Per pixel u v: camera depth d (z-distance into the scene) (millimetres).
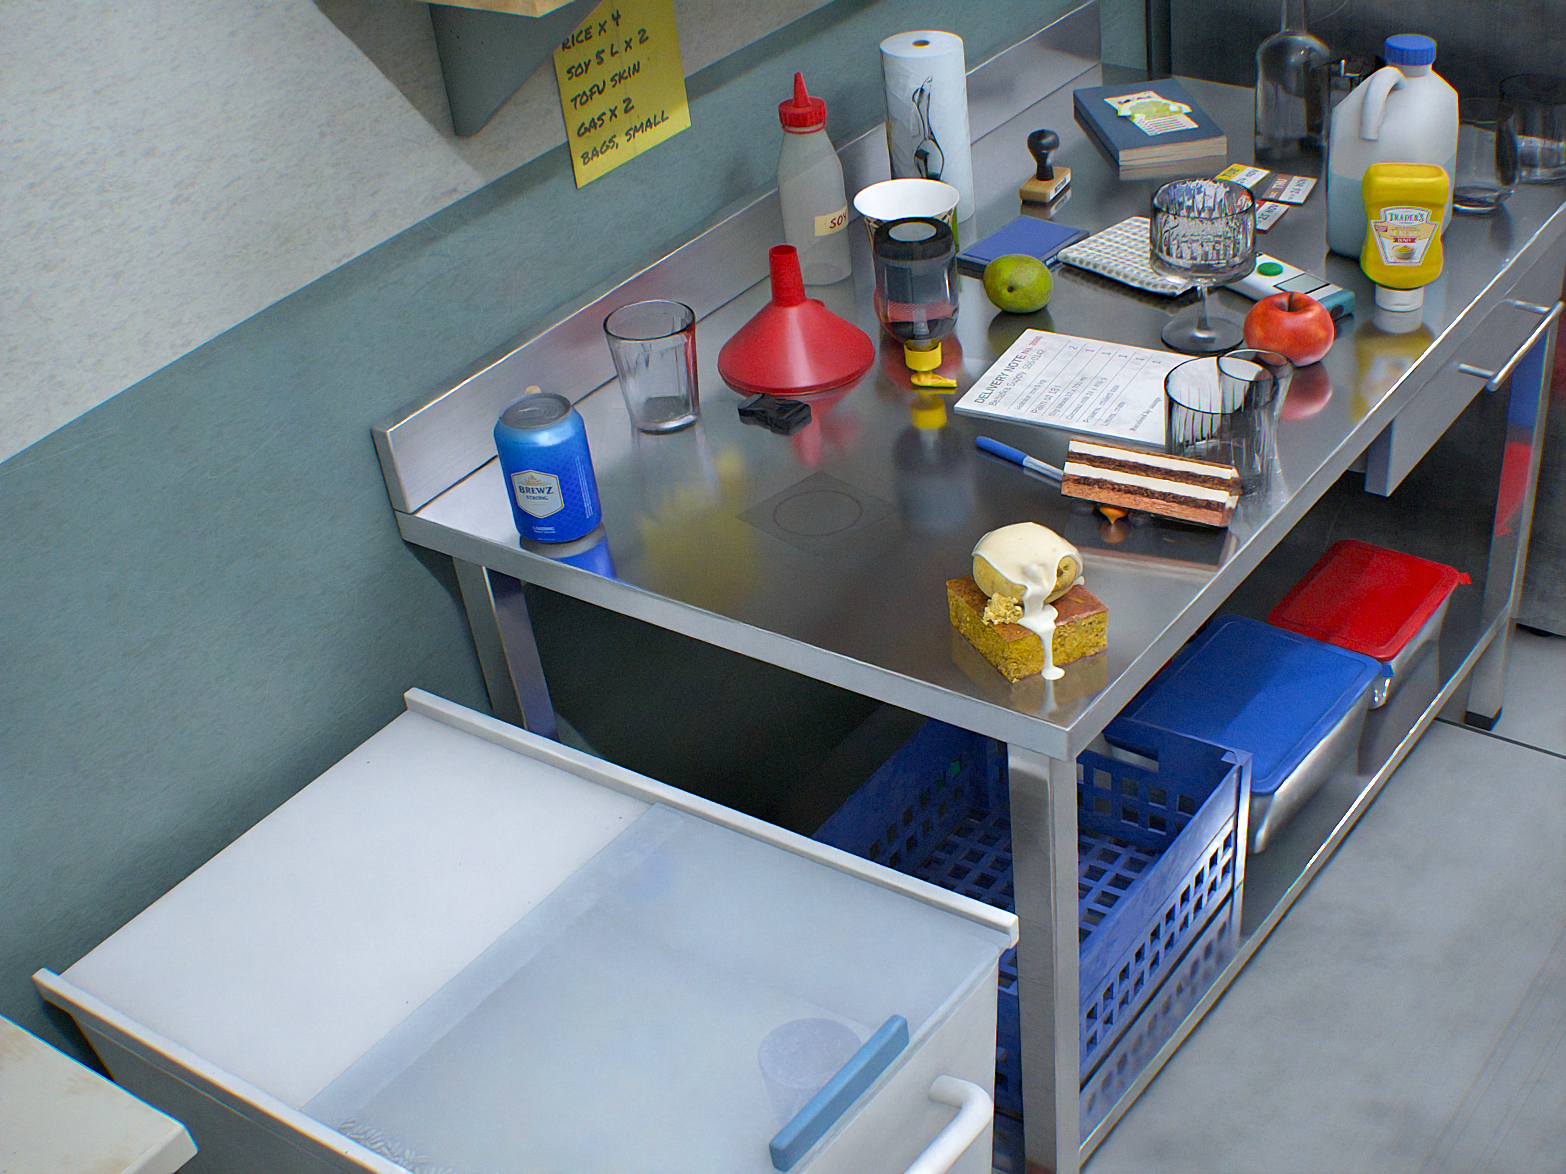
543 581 1662
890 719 2434
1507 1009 2232
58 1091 1170
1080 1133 1917
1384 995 2268
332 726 1756
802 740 2406
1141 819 2190
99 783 1559
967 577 1511
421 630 1808
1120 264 1929
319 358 1601
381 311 1637
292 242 1536
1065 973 1661
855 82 2047
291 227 1530
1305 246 1972
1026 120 2258
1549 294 2139
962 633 1522
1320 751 2325
